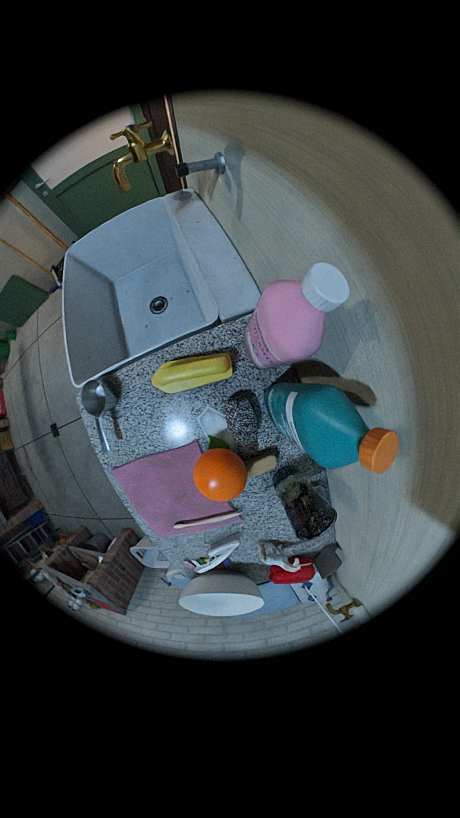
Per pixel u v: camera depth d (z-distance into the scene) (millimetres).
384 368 124
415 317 73
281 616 294
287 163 86
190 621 333
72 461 1174
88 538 1039
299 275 203
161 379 265
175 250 660
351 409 129
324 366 241
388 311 98
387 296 92
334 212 92
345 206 77
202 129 110
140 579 725
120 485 330
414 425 94
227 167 169
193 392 344
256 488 336
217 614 201
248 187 171
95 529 1139
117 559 732
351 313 146
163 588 646
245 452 340
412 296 68
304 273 191
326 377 245
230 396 344
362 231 80
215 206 324
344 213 84
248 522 332
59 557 537
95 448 339
